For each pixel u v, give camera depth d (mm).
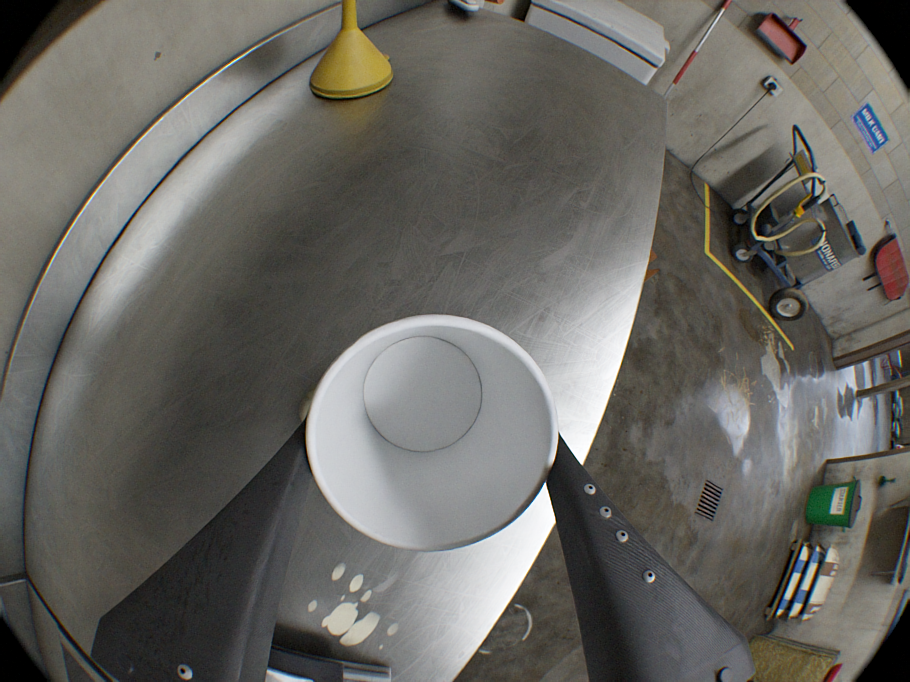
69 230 177
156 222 276
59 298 195
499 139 370
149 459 220
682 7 841
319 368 271
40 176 106
